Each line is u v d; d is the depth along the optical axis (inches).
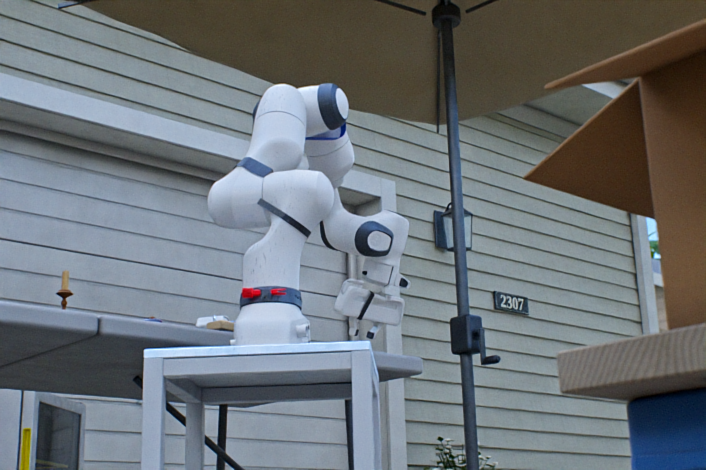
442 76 183.78
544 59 168.43
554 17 161.23
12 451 144.84
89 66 189.85
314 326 221.67
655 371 32.07
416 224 237.00
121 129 189.54
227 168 209.89
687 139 34.95
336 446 218.20
